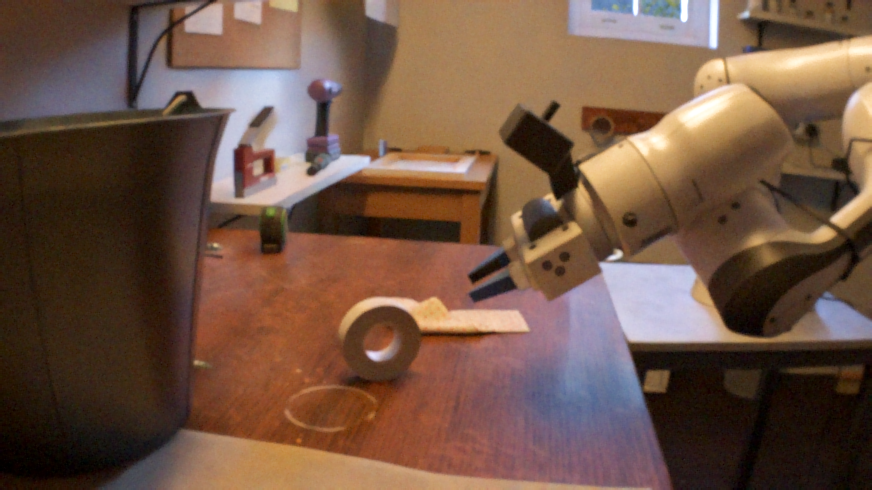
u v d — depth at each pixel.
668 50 2.381
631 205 0.490
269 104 1.632
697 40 2.467
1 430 0.352
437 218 1.940
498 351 0.650
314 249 1.004
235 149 1.160
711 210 0.533
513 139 0.487
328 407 0.524
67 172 0.318
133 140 0.343
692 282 1.094
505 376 0.594
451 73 2.528
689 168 0.483
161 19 1.066
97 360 0.371
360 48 2.468
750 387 2.360
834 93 0.765
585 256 0.480
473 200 1.903
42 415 0.357
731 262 0.499
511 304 0.788
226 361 0.598
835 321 0.903
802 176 2.415
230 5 1.310
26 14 0.708
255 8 1.436
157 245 0.390
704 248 0.531
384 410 0.524
